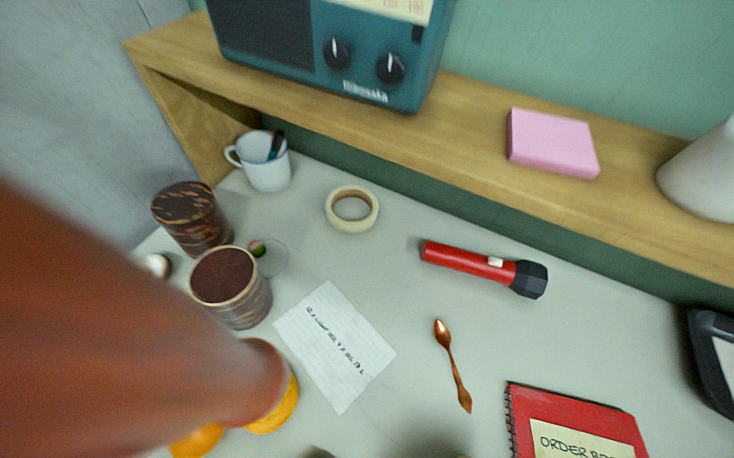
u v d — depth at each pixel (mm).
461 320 440
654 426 383
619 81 307
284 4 262
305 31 273
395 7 231
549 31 301
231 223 509
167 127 514
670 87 296
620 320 459
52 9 345
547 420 365
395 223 534
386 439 351
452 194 520
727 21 256
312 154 610
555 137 287
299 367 388
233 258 358
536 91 345
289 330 413
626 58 293
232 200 538
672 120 313
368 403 370
